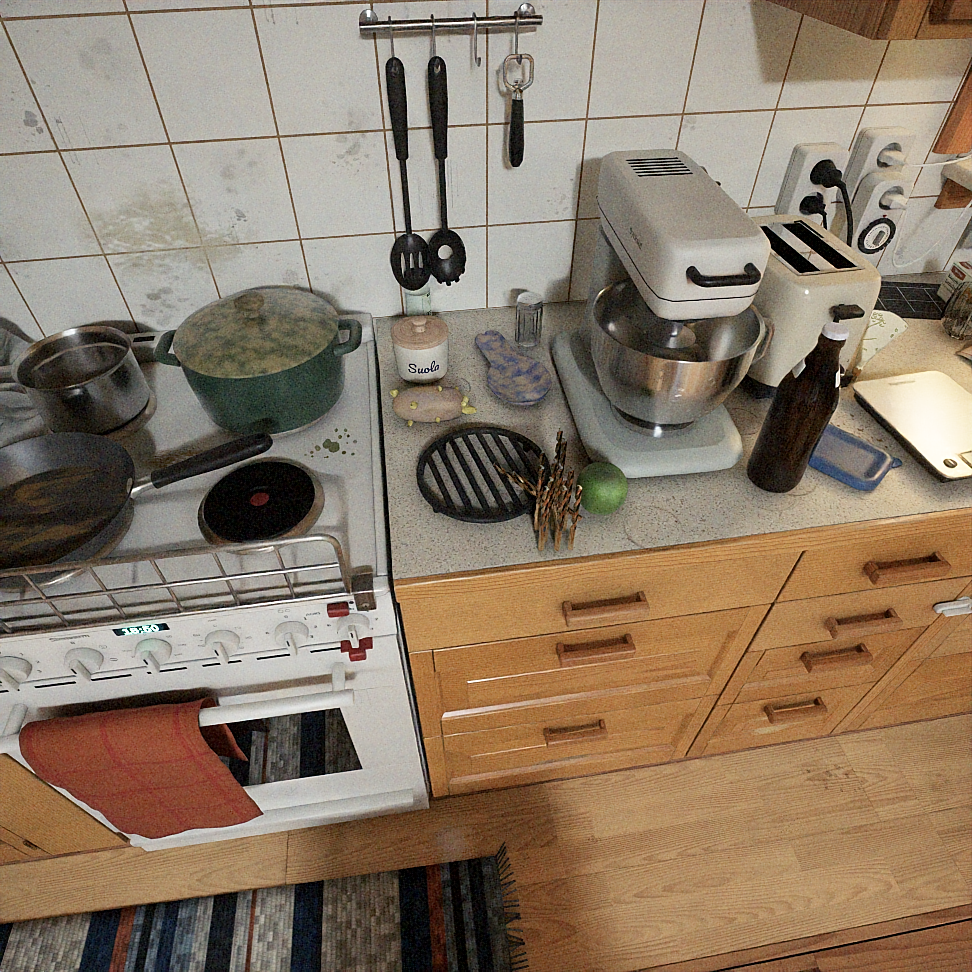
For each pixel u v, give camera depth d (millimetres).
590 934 1244
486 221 1058
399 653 878
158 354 900
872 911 1264
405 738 1074
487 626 866
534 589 819
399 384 1013
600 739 1132
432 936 1240
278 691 902
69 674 798
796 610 963
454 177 999
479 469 854
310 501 837
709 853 1342
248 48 842
